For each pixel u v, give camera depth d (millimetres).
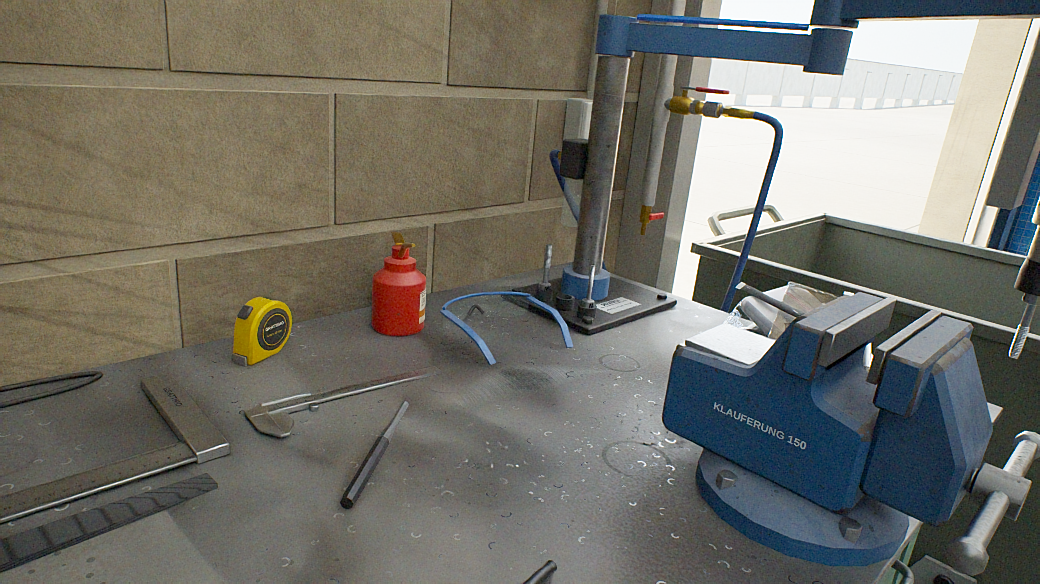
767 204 1835
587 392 833
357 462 653
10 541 504
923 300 1797
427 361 876
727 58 940
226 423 697
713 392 643
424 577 519
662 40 973
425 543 555
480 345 881
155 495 573
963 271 1722
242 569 511
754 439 621
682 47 963
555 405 795
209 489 592
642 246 1443
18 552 495
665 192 1380
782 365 571
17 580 426
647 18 987
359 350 889
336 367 837
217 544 533
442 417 746
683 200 1411
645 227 1338
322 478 625
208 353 843
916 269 1796
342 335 929
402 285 916
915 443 529
